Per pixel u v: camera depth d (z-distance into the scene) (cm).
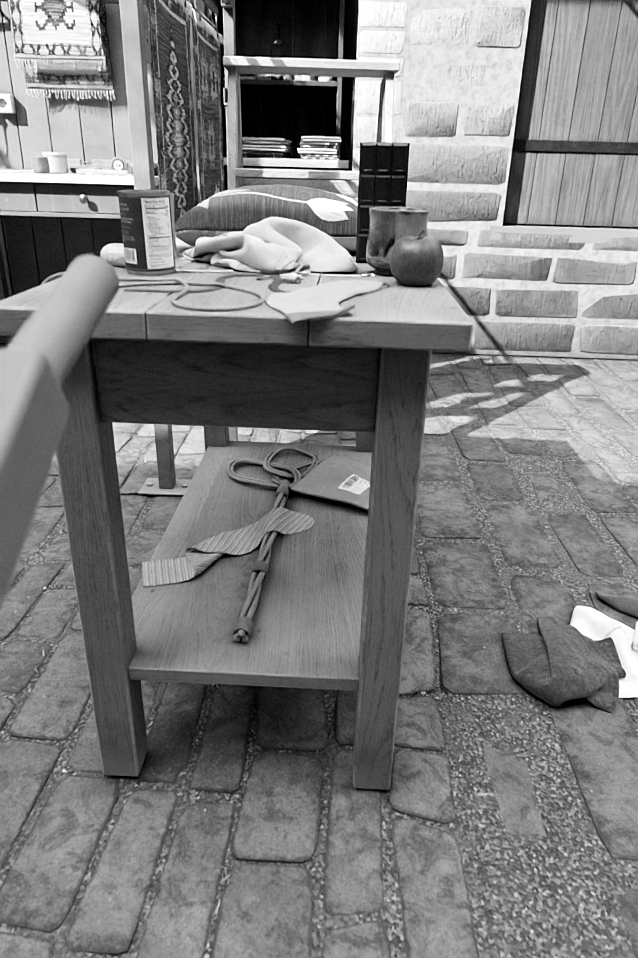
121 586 89.7
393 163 100.8
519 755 108.3
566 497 194.4
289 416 78.1
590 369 320.5
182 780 102.3
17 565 154.1
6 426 31.2
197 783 101.4
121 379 77.1
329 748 108.7
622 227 322.4
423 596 147.0
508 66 288.2
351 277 93.6
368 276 94.9
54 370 36.4
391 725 95.3
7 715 113.1
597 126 302.6
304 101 406.0
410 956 80.2
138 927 82.8
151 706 115.9
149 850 91.5
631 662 126.2
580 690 116.4
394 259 86.6
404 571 84.7
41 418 34.1
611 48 290.2
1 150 311.1
